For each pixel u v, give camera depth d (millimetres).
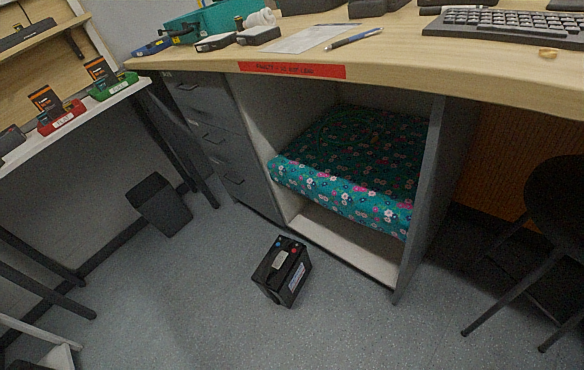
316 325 957
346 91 1074
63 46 983
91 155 1259
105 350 1065
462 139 629
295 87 899
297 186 874
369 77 366
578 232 373
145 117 1320
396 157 788
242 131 824
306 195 869
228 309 1090
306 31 579
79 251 1373
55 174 1157
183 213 1496
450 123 415
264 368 887
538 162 727
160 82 1360
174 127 1525
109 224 1462
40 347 1139
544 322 740
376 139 858
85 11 989
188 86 876
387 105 982
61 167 1168
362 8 546
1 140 815
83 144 1211
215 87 747
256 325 1011
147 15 1197
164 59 836
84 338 1131
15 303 1171
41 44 918
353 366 826
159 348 1025
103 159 1313
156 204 1335
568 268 829
